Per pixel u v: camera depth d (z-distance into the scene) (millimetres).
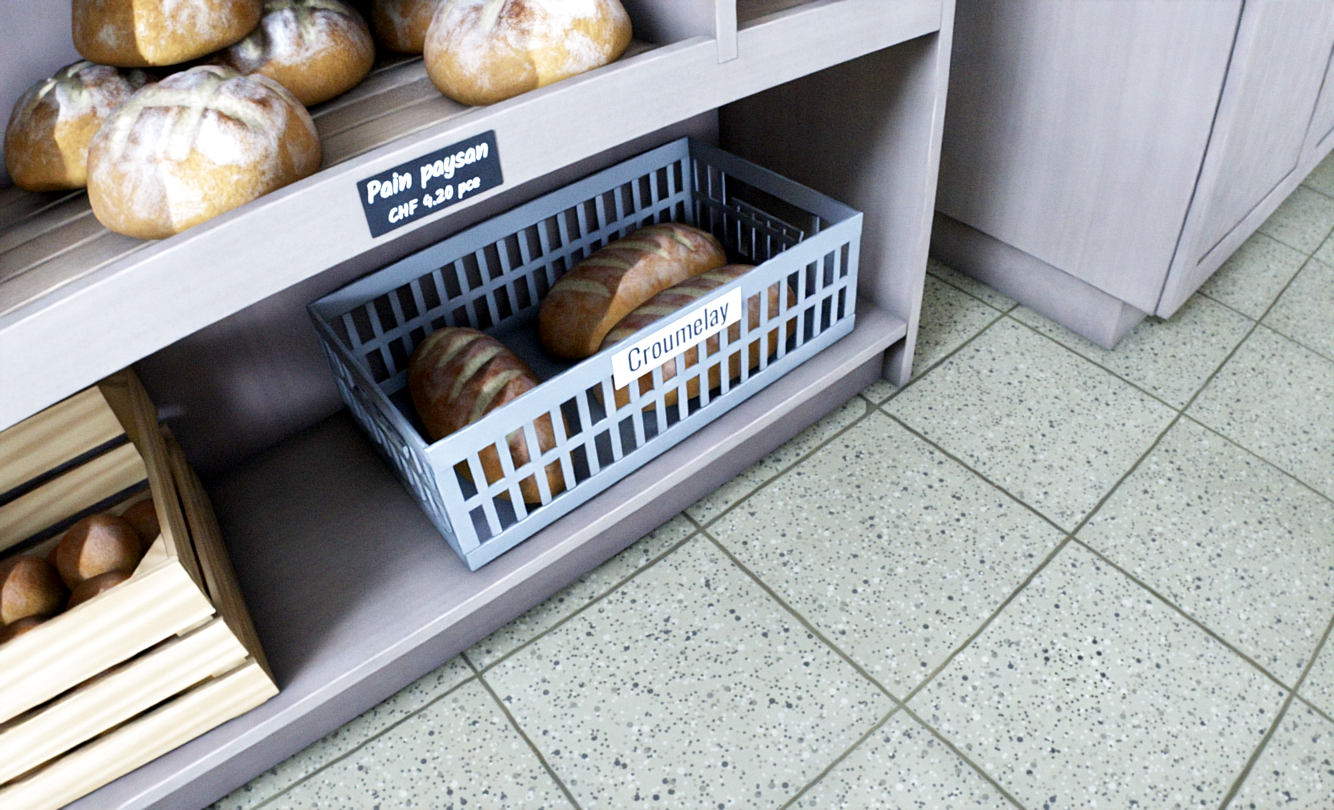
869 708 767
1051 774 692
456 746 770
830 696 782
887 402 1085
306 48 610
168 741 647
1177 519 891
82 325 431
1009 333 1172
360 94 664
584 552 897
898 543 913
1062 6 917
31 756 565
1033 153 1058
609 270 983
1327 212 1380
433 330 1025
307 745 773
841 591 873
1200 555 849
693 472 895
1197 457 958
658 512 946
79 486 780
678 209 1183
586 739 769
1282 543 844
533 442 761
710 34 623
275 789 739
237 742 669
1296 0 826
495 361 868
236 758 719
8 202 601
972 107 1103
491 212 992
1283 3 795
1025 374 1103
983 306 1224
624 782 733
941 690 773
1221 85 804
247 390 899
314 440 955
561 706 798
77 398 736
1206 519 885
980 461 993
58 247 519
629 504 852
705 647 837
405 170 519
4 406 420
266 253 487
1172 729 704
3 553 784
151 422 733
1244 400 1024
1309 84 1039
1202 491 917
